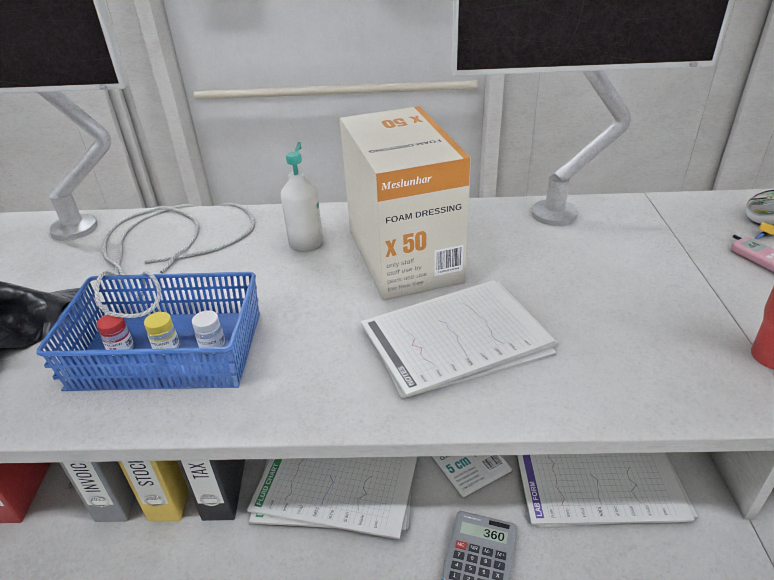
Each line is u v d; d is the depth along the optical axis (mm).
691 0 1021
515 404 891
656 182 2863
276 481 1072
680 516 991
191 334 1048
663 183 2866
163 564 974
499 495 1051
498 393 910
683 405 876
